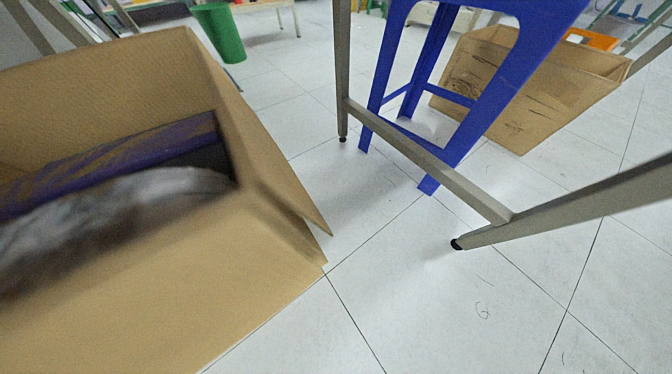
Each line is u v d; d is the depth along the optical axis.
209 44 1.284
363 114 0.407
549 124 0.457
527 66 0.204
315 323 0.313
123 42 0.204
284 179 0.130
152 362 0.094
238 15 1.905
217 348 0.142
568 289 0.337
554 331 0.299
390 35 0.299
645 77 0.966
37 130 0.208
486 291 0.339
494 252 0.383
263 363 0.281
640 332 0.290
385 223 0.426
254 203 0.072
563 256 0.375
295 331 0.306
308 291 0.343
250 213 0.068
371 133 0.490
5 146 0.197
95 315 0.054
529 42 0.192
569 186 0.487
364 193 0.478
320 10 1.971
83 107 0.223
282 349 0.292
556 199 0.200
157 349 0.088
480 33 0.565
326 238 0.406
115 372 0.079
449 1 0.220
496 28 0.607
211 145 0.242
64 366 0.058
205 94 0.301
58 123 0.217
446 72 0.606
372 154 0.566
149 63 0.233
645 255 0.370
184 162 0.219
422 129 0.641
